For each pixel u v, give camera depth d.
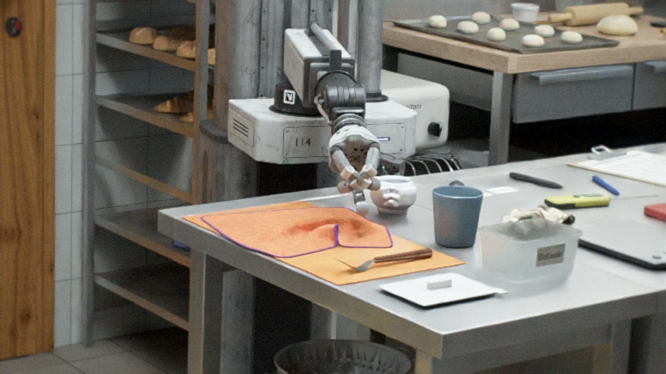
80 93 4.898
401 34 5.252
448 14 5.614
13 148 4.773
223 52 3.682
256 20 3.630
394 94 4.849
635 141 5.669
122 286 4.947
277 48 3.661
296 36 3.485
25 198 4.829
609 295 2.646
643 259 2.799
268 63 3.661
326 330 3.856
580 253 2.875
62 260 4.978
